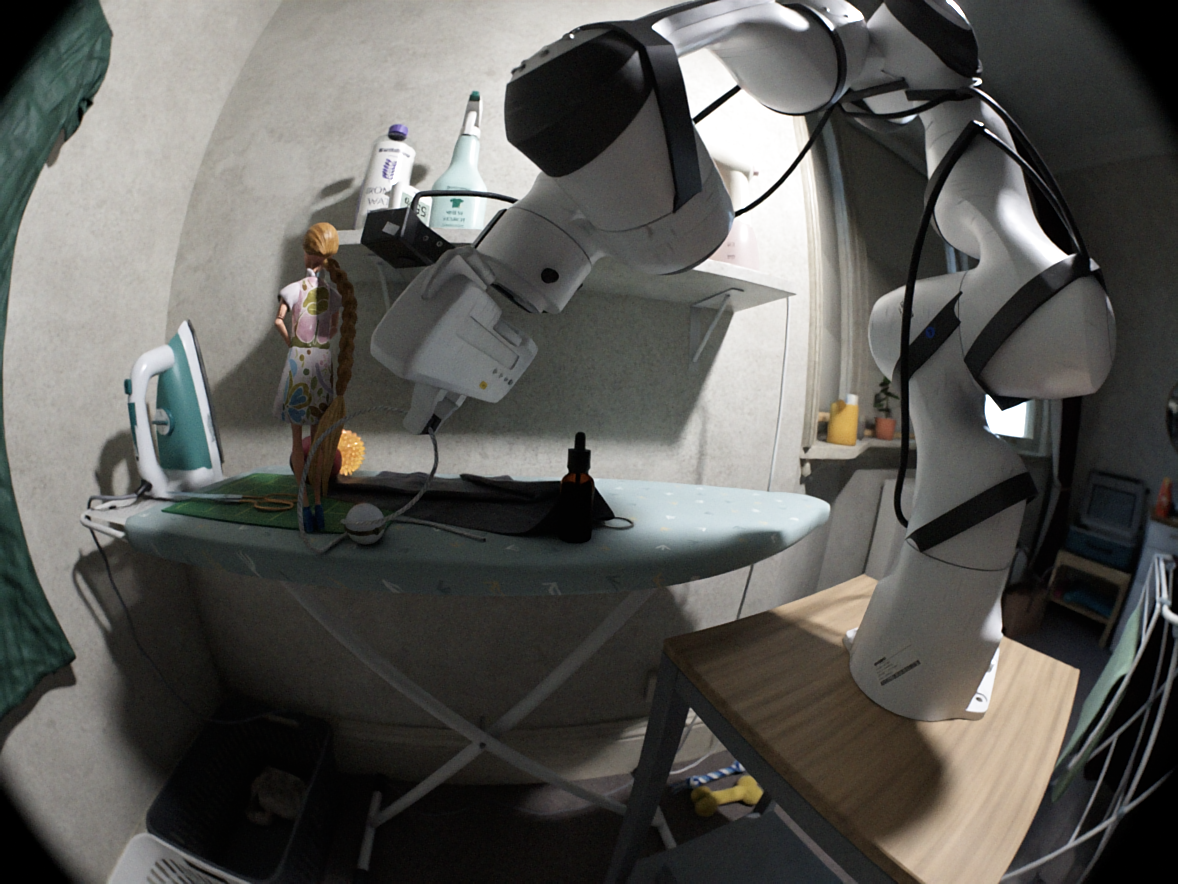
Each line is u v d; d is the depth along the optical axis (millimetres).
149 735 294
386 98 522
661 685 363
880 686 234
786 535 419
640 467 719
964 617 192
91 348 297
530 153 177
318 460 322
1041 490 1307
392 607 665
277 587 613
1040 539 1249
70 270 208
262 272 533
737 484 766
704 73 628
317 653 645
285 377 287
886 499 1322
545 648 736
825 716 231
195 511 297
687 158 176
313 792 448
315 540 301
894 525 1265
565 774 780
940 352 226
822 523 520
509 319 639
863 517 1379
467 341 260
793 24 151
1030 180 802
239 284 524
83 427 294
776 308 732
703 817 647
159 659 408
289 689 639
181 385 381
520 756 519
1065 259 105
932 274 1358
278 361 566
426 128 553
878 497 1385
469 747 534
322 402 317
